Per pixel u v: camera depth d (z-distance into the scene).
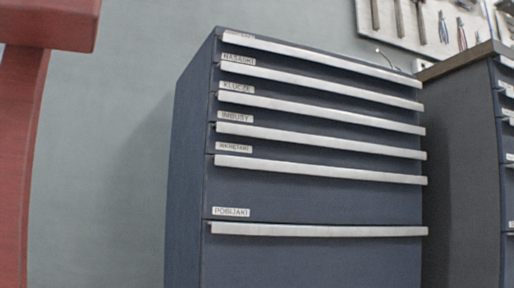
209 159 0.974
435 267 1.282
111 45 1.419
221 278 0.930
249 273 0.960
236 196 0.984
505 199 1.067
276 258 0.996
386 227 1.111
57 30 0.475
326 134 1.122
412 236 1.187
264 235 0.995
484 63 1.188
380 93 1.233
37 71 0.520
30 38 0.490
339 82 1.174
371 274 1.101
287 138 1.031
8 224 0.467
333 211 1.087
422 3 2.090
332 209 1.087
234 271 0.946
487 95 1.170
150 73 1.464
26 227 0.517
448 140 1.313
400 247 1.160
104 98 1.377
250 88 1.053
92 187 1.306
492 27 2.489
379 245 1.130
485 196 1.137
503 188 1.079
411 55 2.044
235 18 1.653
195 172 1.042
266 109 1.061
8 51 0.504
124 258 1.305
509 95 1.114
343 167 1.126
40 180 1.232
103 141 1.350
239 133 0.981
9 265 0.456
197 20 1.581
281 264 0.998
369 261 1.106
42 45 0.514
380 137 1.200
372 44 1.939
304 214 1.050
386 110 1.230
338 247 1.073
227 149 0.997
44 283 1.168
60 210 1.244
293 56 1.126
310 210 1.059
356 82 1.201
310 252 1.037
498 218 1.078
